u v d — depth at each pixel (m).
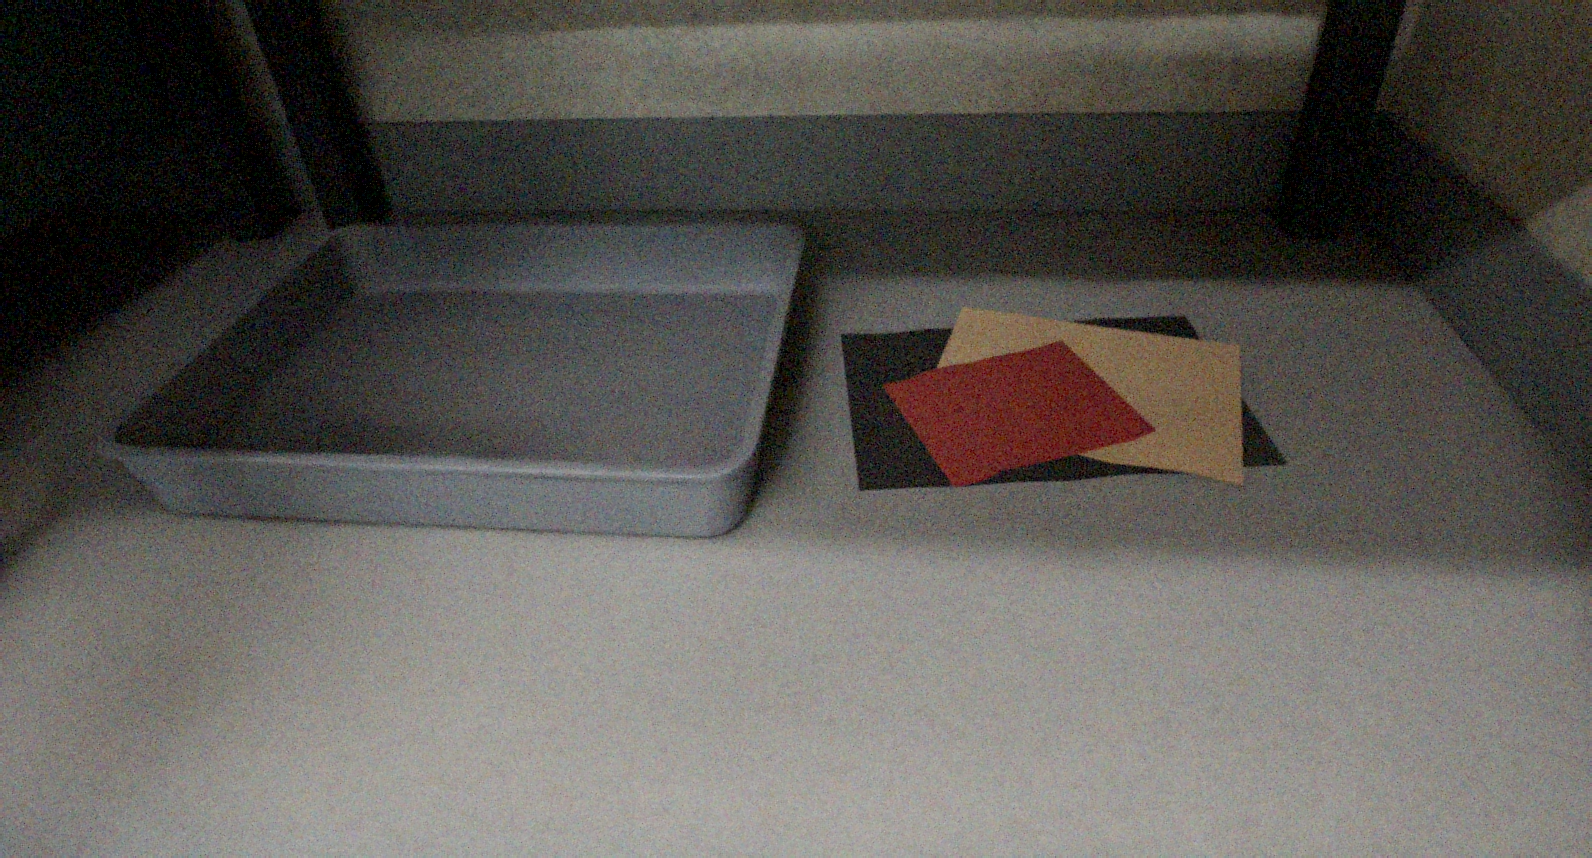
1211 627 0.462
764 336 0.693
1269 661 0.444
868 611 0.482
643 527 0.525
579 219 0.887
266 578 0.521
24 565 0.539
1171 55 0.768
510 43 0.821
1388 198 0.758
